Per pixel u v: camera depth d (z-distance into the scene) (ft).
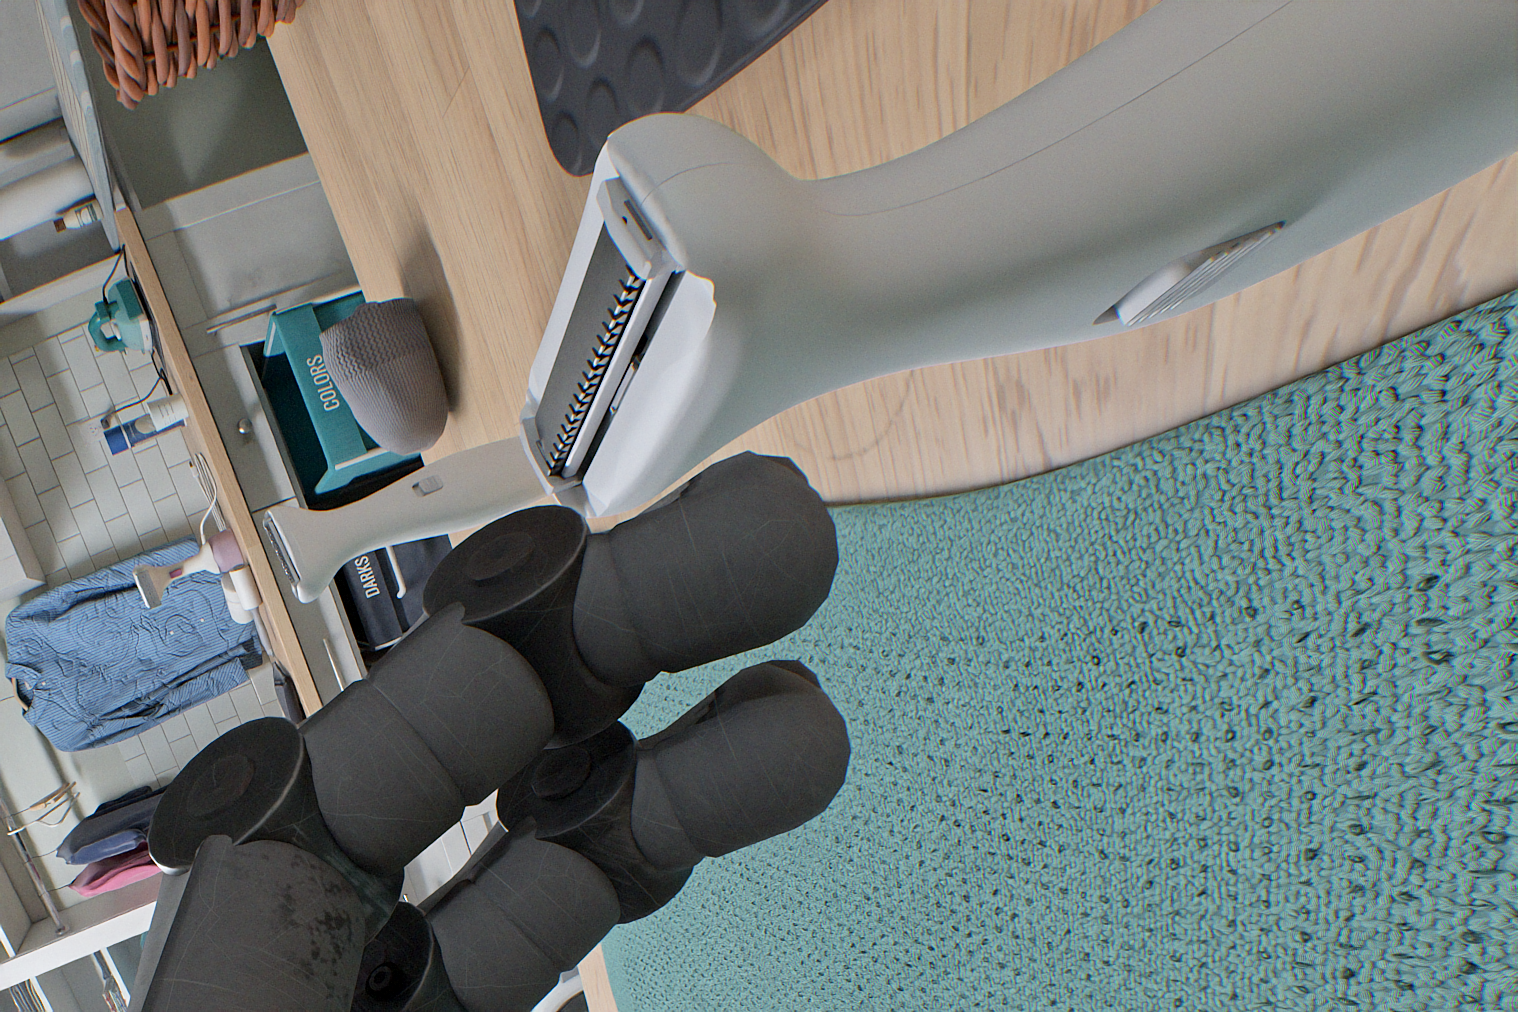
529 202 1.024
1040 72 0.447
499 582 0.217
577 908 0.248
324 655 6.950
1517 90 0.249
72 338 7.630
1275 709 0.447
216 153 7.192
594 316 0.261
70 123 6.016
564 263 1.023
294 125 7.164
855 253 0.239
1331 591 0.404
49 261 7.351
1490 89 0.245
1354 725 0.417
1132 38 0.239
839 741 0.217
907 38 0.501
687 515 0.192
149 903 8.458
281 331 5.453
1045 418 0.522
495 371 1.374
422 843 0.236
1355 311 0.378
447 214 1.255
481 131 1.040
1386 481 0.375
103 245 7.355
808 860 1.064
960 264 0.248
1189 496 0.444
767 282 0.214
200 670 8.532
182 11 1.219
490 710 0.217
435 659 0.217
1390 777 0.412
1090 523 0.509
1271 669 0.441
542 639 0.214
